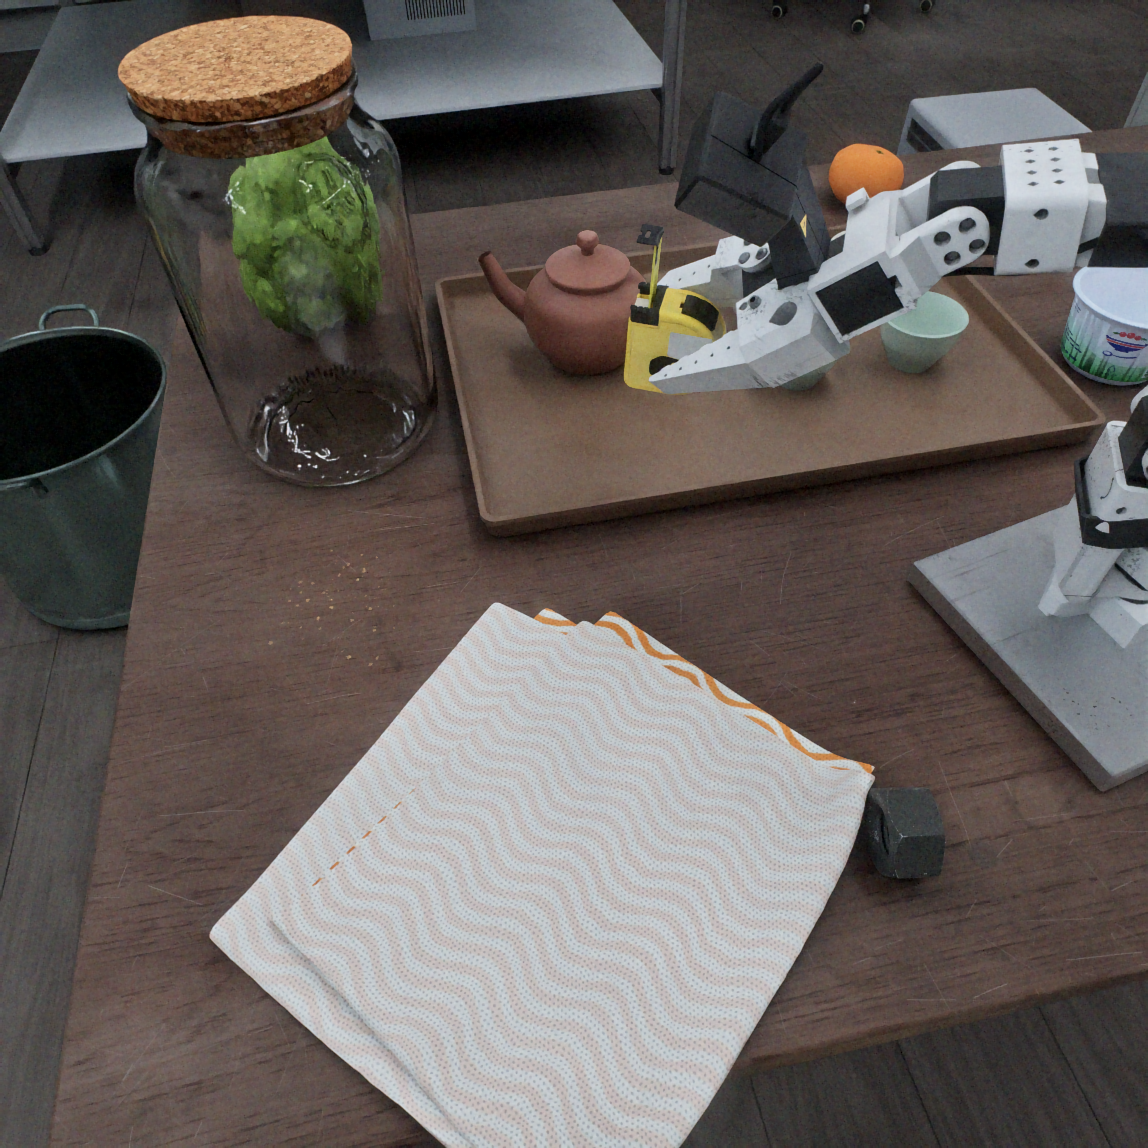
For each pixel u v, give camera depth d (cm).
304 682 51.5
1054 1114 99.8
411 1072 37.3
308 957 40.4
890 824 40.7
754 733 47.9
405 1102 36.7
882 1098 101.2
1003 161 36.1
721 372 42.8
